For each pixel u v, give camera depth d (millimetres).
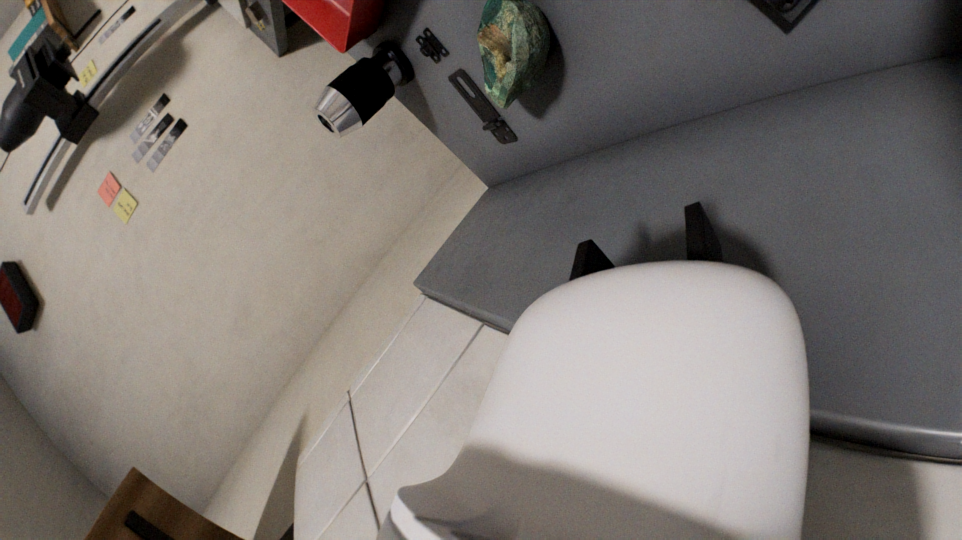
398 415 232
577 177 255
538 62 192
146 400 561
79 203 483
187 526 174
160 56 605
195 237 689
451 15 231
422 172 990
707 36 133
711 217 122
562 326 59
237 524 312
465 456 56
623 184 196
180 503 195
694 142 165
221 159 727
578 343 53
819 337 59
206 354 681
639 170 192
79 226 484
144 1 537
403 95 380
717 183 131
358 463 218
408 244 738
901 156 53
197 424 636
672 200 150
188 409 630
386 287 604
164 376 606
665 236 138
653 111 199
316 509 203
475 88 292
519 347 66
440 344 268
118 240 563
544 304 70
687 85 166
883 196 57
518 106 281
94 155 509
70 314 445
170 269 648
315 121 851
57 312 413
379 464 202
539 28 178
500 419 55
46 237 401
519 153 340
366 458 216
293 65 816
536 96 257
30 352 310
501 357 73
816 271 70
